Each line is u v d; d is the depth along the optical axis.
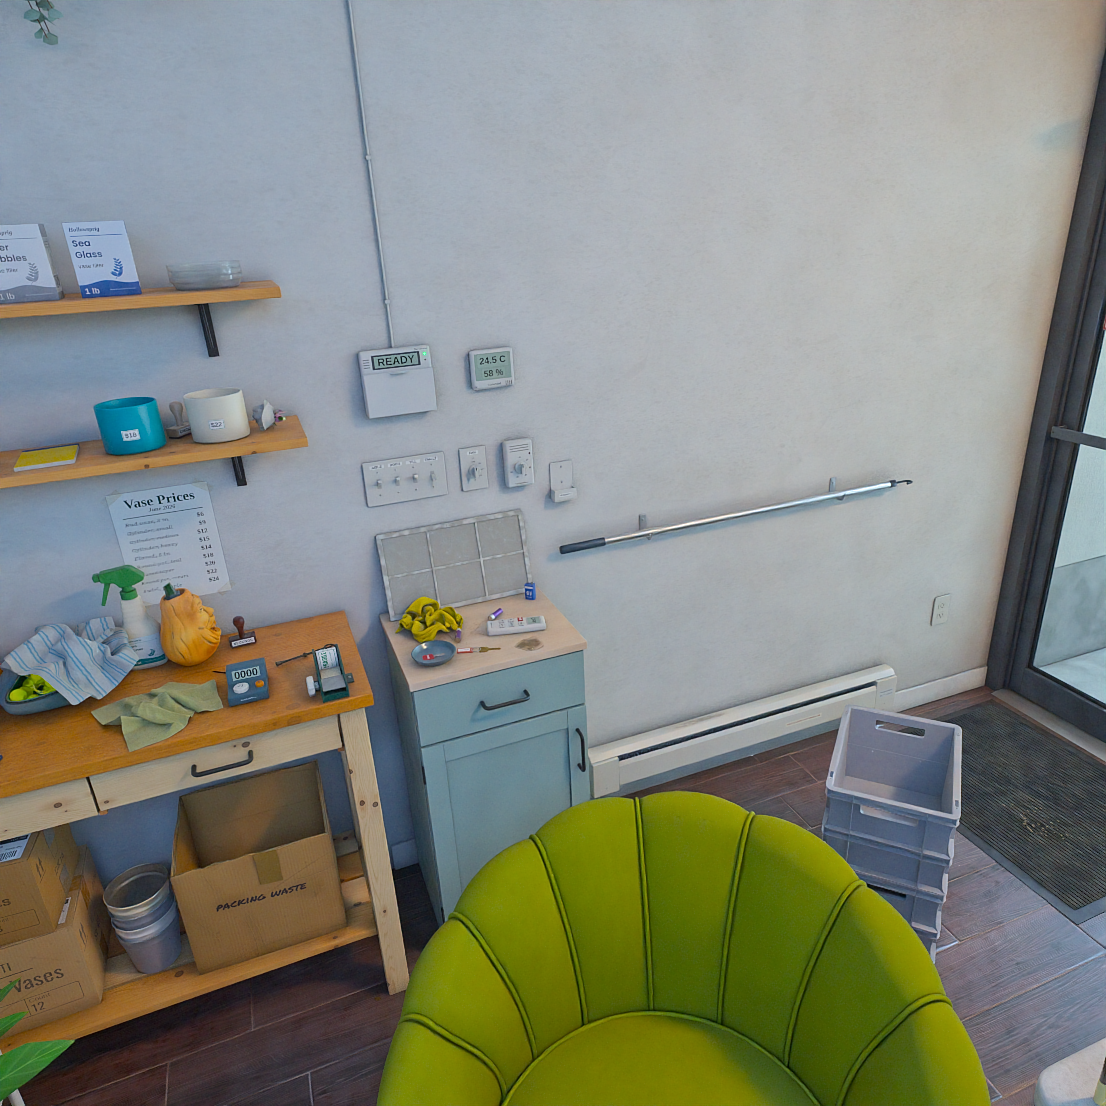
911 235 2.360
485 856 2.094
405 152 1.794
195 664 1.868
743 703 2.777
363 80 1.717
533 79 1.839
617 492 2.298
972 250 2.459
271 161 1.707
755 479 2.462
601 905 1.433
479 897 1.372
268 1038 1.985
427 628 2.010
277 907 1.908
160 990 1.872
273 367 1.848
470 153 1.843
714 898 1.419
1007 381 2.701
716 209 2.110
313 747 1.747
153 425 1.635
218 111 1.644
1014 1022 1.930
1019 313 2.616
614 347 2.139
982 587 3.021
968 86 2.257
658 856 1.441
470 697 1.903
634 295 2.109
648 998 1.528
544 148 1.899
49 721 1.691
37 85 1.530
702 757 2.687
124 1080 1.911
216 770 1.642
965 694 3.166
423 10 1.714
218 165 1.675
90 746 1.601
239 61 1.628
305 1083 1.878
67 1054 1.980
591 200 1.981
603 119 1.925
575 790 2.122
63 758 1.569
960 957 2.095
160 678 1.828
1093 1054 1.106
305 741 1.735
